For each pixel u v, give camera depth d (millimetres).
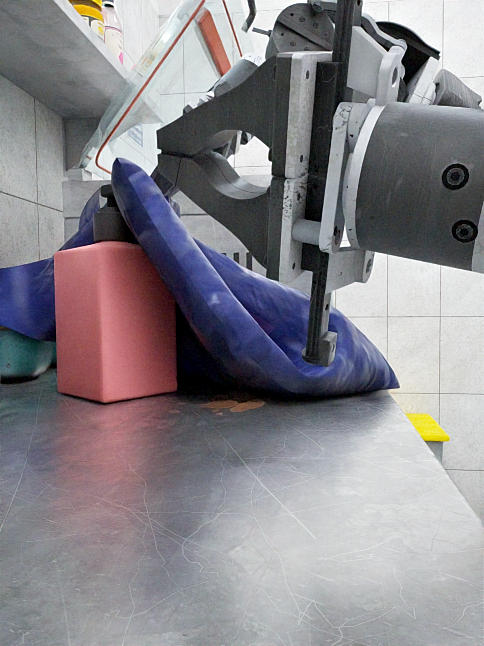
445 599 156
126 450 312
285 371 425
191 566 177
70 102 1286
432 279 2155
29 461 293
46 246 1312
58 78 1144
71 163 1409
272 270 231
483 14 2079
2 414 412
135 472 273
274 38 488
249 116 220
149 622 147
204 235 949
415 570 173
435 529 203
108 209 476
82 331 459
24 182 1215
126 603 156
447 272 2147
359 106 194
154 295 475
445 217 184
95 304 443
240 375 435
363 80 202
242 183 257
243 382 442
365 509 223
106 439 337
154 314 476
